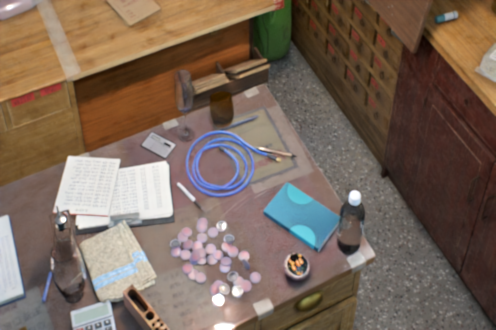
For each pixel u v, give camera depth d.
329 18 3.779
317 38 3.968
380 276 3.306
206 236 2.184
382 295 3.246
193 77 3.272
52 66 2.795
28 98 2.743
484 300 3.085
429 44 2.982
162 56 3.120
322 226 2.196
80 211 2.227
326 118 3.911
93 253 2.126
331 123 3.888
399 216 3.515
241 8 3.022
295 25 4.187
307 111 3.941
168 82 3.220
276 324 2.172
